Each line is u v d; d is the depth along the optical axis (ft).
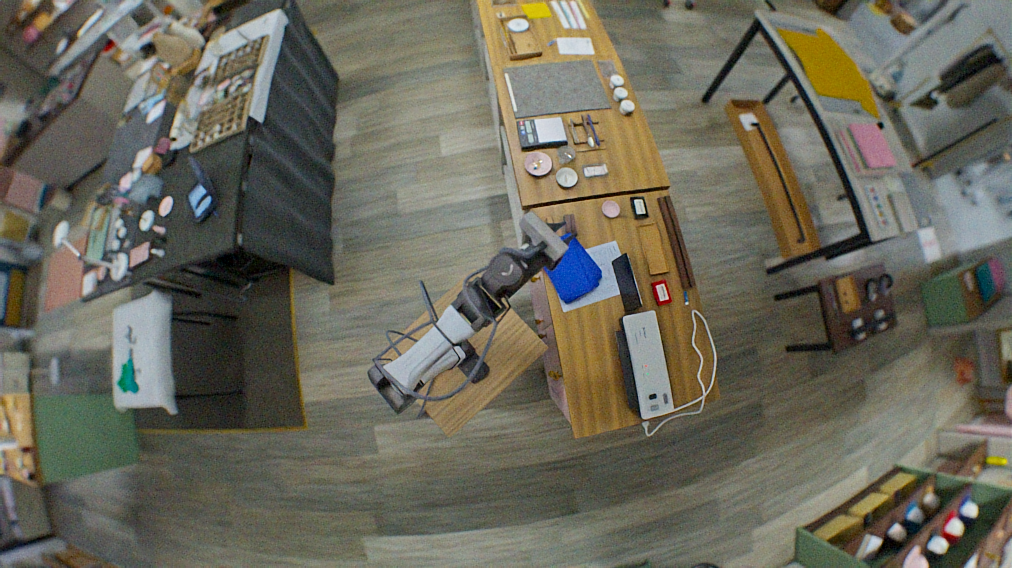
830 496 5.362
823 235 6.580
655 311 3.307
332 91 6.906
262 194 4.244
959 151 5.659
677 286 3.355
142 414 5.756
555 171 3.603
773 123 7.187
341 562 5.286
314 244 5.703
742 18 8.072
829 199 6.776
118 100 6.117
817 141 7.127
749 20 8.070
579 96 3.787
